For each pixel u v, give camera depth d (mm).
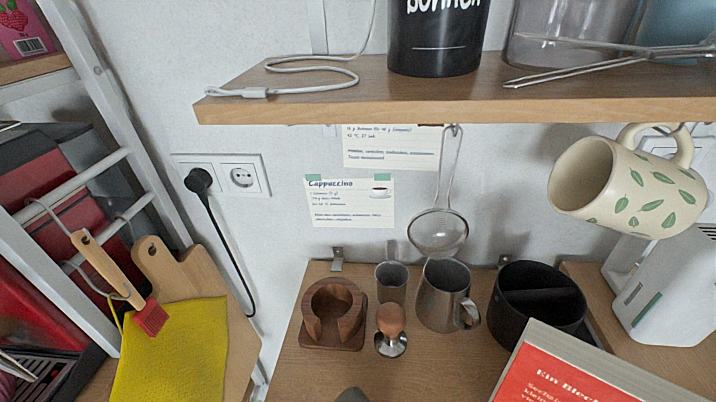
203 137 468
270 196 514
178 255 597
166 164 507
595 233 496
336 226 547
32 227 338
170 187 536
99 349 419
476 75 269
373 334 466
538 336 243
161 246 485
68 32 351
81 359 395
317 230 560
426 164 453
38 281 332
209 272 596
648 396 205
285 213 544
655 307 356
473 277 543
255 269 649
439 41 250
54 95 452
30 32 347
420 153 443
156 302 454
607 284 471
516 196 471
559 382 241
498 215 496
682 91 211
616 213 274
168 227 531
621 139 274
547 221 492
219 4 357
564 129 401
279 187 510
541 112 217
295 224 557
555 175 337
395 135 430
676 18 248
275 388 411
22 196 328
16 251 306
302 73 307
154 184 481
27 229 333
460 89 239
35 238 342
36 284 336
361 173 476
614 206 269
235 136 461
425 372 417
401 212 514
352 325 435
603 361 225
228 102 242
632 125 267
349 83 259
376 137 435
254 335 750
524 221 497
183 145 481
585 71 217
